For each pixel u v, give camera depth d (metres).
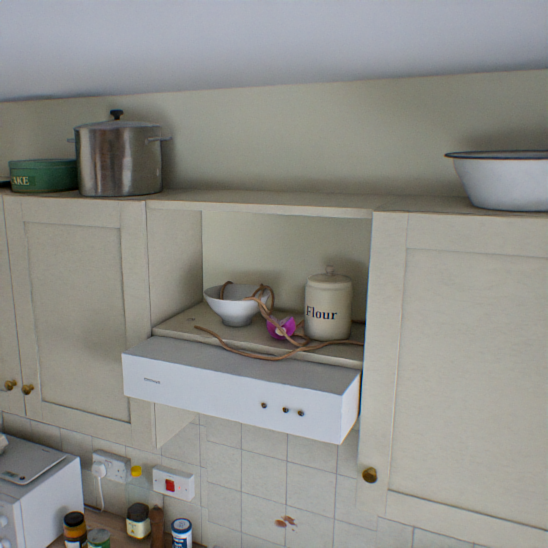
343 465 1.758
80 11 0.544
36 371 1.858
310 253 1.651
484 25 0.681
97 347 1.717
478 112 1.369
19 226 1.738
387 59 1.011
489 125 1.365
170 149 1.785
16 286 1.807
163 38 0.716
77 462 2.195
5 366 1.924
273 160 1.637
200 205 1.451
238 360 1.430
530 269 1.127
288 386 1.286
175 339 1.584
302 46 0.819
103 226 1.588
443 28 0.695
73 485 2.191
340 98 1.510
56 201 1.646
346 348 1.431
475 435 1.254
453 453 1.286
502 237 1.129
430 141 1.433
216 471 1.996
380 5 0.551
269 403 1.320
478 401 1.234
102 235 1.607
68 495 2.172
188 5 0.529
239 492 1.971
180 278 1.720
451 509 1.312
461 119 1.389
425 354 1.263
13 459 2.160
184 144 1.758
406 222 1.207
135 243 1.550
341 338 1.471
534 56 1.023
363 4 0.545
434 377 1.266
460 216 1.156
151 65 1.010
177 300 1.720
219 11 0.560
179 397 1.440
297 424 1.299
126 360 1.494
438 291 1.218
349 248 1.594
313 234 1.633
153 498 2.171
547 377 1.159
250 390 1.336
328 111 1.532
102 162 1.581
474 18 0.633
